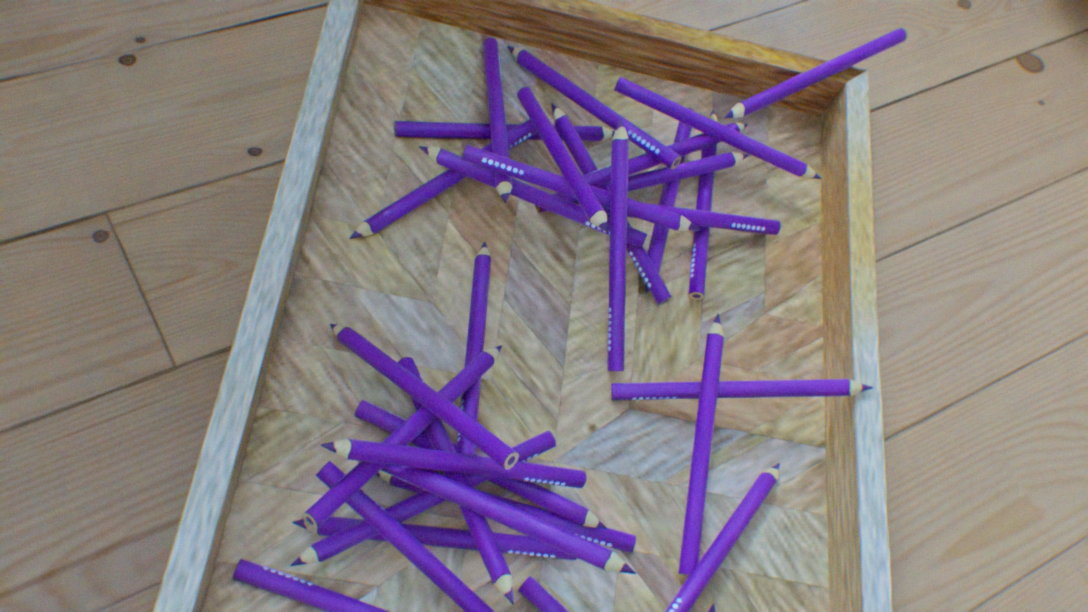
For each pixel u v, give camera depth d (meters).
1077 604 0.712
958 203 0.851
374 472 0.416
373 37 0.553
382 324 0.480
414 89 0.544
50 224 0.670
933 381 0.768
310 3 0.796
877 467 0.470
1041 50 0.955
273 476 0.438
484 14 0.559
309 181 0.471
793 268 0.547
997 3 0.971
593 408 0.485
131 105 0.722
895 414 0.748
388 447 0.409
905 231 0.826
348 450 0.400
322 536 0.431
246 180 0.716
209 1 0.776
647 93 0.545
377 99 0.536
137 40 0.747
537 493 0.446
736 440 0.494
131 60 0.738
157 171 0.704
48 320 0.642
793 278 0.544
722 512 0.476
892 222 0.827
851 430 0.481
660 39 0.560
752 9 0.899
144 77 0.734
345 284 0.485
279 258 0.450
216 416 0.414
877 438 0.477
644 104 0.548
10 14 0.733
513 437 0.469
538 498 0.446
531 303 0.502
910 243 0.822
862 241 0.526
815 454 0.500
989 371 0.783
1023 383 0.785
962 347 0.787
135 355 0.644
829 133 0.581
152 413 0.631
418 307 0.488
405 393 0.467
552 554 0.443
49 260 0.660
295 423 0.450
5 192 0.673
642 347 0.505
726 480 0.483
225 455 0.408
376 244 0.498
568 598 0.442
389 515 0.420
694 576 0.445
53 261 0.660
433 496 0.431
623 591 0.449
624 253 0.490
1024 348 0.800
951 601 0.692
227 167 0.717
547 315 0.501
